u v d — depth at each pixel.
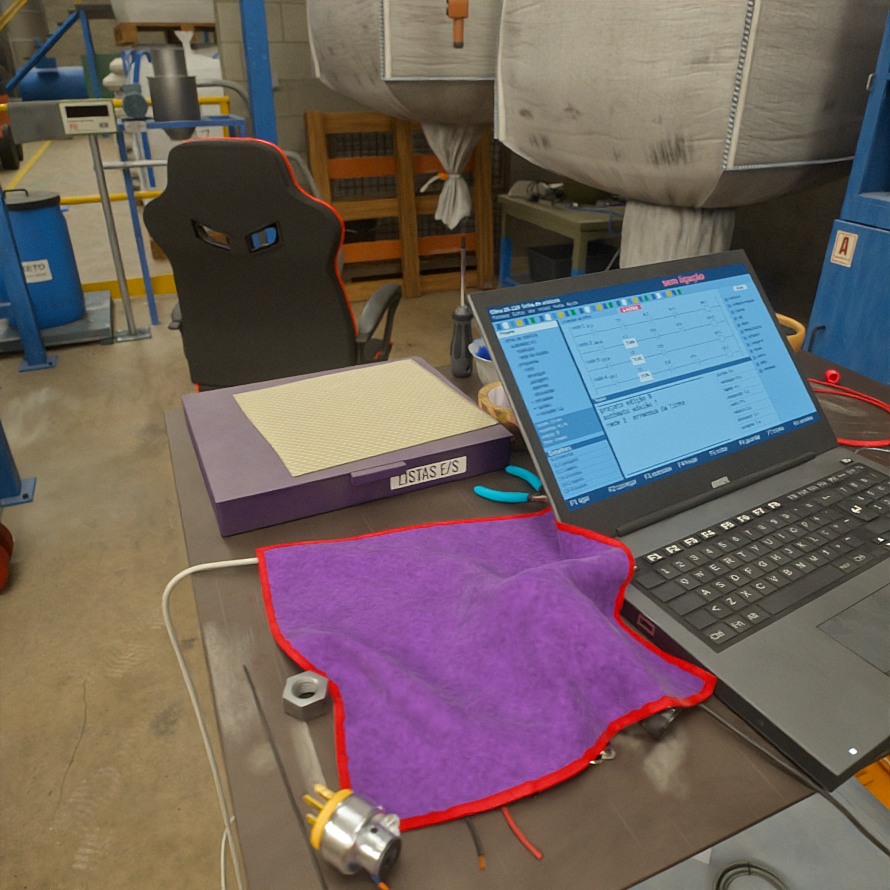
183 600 1.881
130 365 3.340
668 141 1.878
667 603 0.582
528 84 2.176
